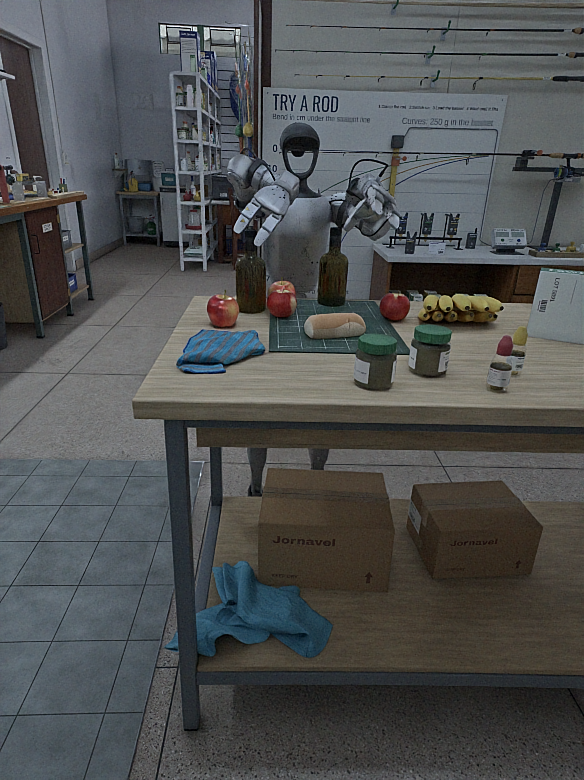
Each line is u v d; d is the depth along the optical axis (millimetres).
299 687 1331
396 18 2641
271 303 1276
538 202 3003
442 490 1518
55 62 5445
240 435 1041
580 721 1285
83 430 2523
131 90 7445
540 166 2929
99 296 4922
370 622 1273
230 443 1048
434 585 1392
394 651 1202
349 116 2790
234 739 1211
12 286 3602
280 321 1275
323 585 1361
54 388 2963
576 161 2924
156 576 1656
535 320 1211
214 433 1038
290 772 1152
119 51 7264
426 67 2727
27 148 5067
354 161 2876
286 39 2663
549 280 1170
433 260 2661
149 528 1867
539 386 950
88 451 2346
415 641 1229
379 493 1423
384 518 1324
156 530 1858
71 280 4421
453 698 1321
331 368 1001
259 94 2555
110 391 2950
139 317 4328
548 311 1192
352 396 883
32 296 3627
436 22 2653
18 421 2589
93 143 6567
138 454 2335
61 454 2317
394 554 1496
